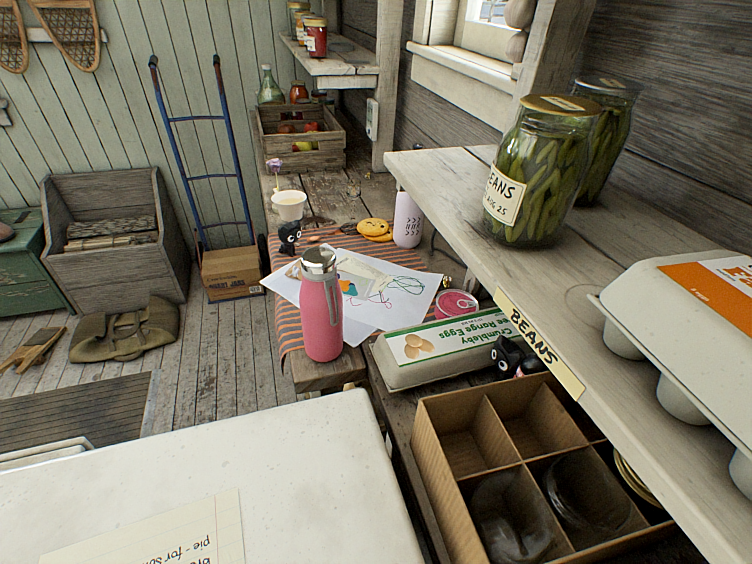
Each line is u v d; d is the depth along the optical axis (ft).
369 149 4.867
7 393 5.144
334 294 1.822
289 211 3.036
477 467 1.711
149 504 1.384
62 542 1.284
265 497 1.416
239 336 6.089
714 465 0.672
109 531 1.314
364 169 4.355
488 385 1.603
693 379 0.653
